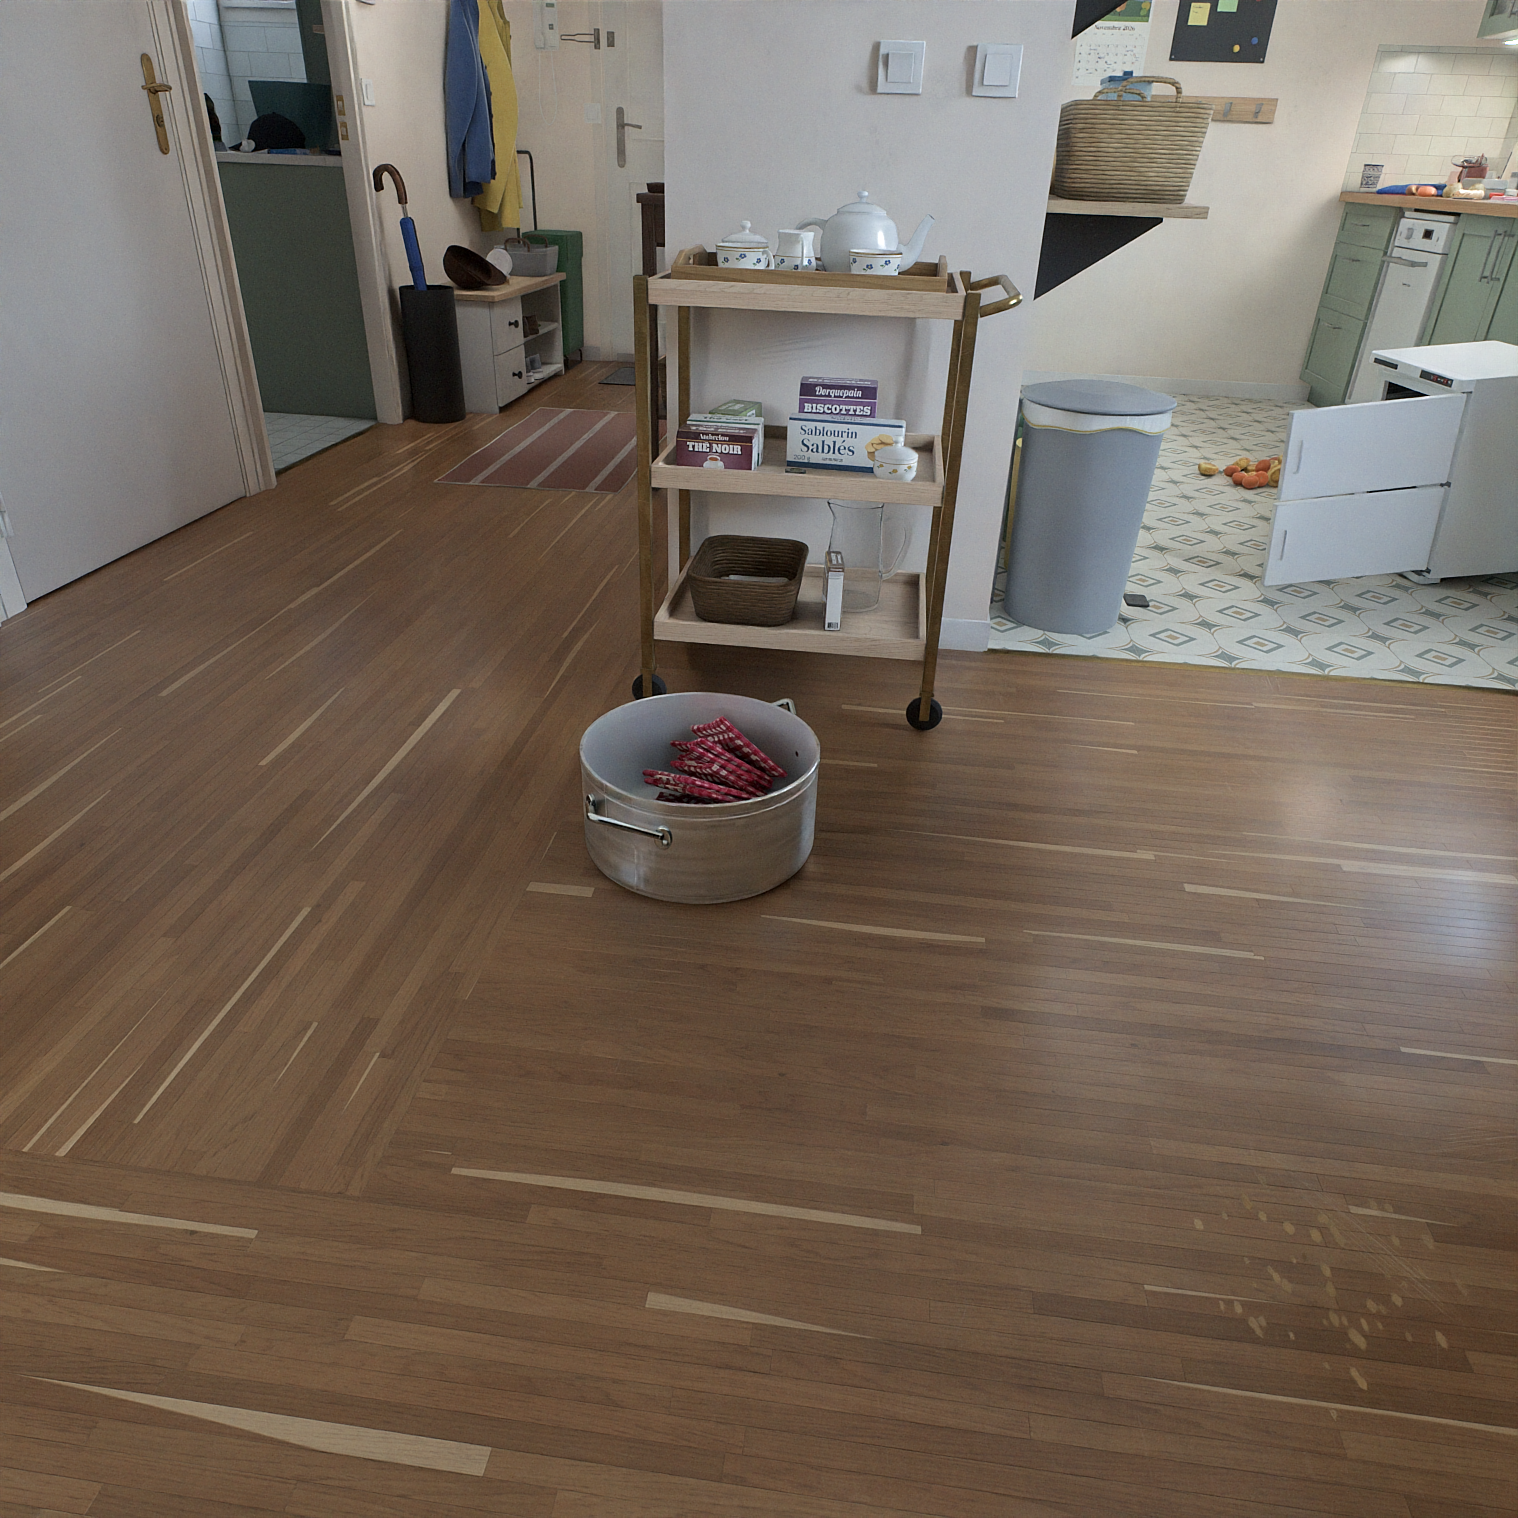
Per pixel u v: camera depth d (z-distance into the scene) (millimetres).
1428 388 2847
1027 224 2027
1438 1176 1196
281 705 2093
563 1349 991
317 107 4206
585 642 2409
